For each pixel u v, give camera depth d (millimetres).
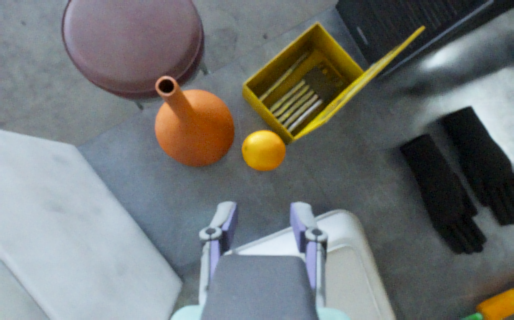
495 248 440
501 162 426
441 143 448
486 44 484
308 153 413
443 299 418
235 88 408
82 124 1307
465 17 267
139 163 376
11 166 228
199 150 335
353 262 320
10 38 1304
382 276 408
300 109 405
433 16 295
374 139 431
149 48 598
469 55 476
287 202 400
